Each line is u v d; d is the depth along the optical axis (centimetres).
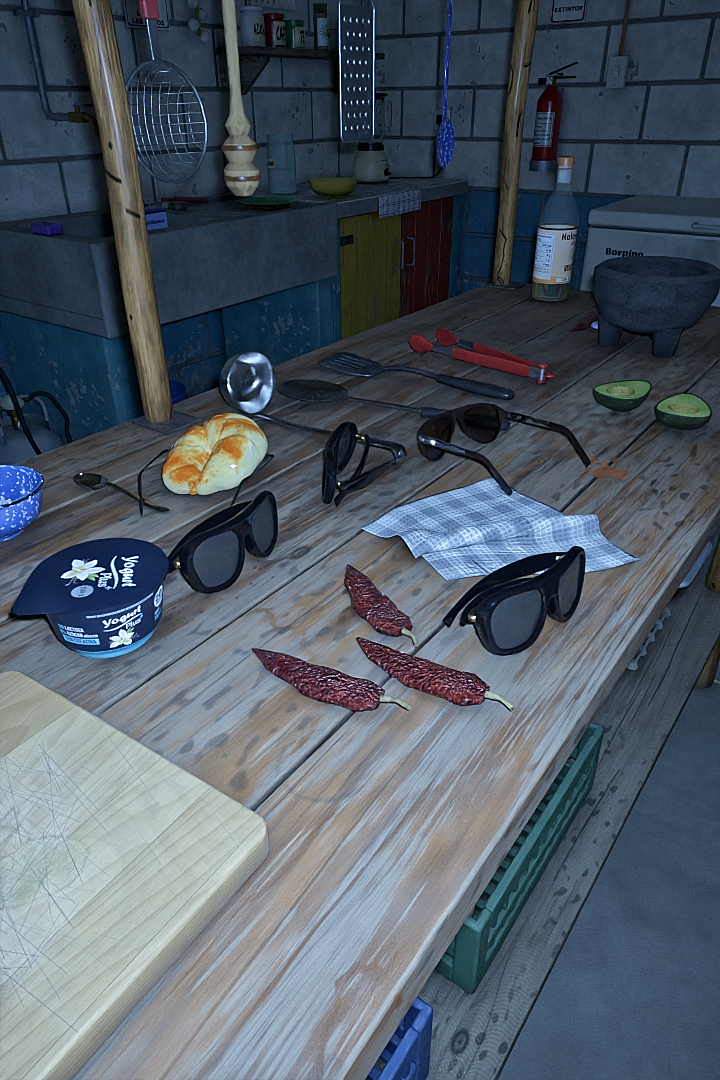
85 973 36.0
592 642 60.7
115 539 63.8
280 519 78.9
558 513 79.1
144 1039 35.6
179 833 42.7
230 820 43.4
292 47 317.7
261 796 47.8
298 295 311.7
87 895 39.5
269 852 44.1
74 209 274.1
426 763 49.9
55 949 37.1
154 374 98.3
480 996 94.3
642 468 88.7
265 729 52.6
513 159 159.7
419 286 364.9
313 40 343.5
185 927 38.3
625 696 140.4
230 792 47.9
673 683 143.4
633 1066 112.0
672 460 90.6
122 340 236.1
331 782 48.6
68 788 45.6
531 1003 93.7
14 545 74.8
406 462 90.9
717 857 141.7
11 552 73.6
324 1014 36.5
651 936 128.7
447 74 140.6
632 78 312.8
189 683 56.9
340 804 47.0
